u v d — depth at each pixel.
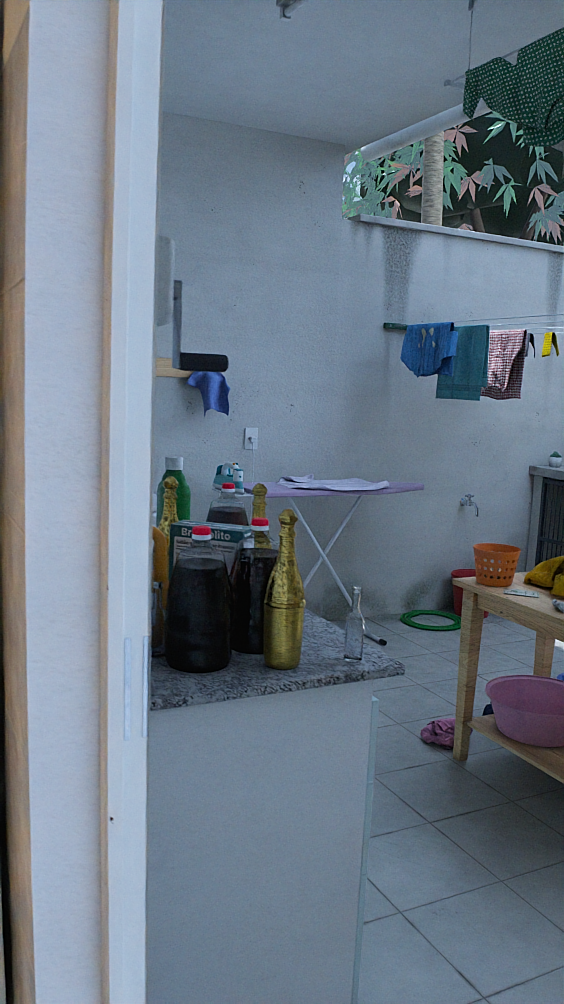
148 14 0.903
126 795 1.040
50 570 0.975
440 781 2.890
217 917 1.440
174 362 1.107
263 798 1.444
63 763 1.019
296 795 1.474
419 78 3.370
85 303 0.945
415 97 3.602
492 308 4.997
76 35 0.893
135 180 0.927
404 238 4.647
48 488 0.959
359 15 2.801
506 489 5.265
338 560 4.783
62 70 0.893
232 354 4.298
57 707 1.005
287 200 4.299
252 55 3.204
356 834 1.549
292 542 1.443
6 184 1.044
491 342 4.681
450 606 5.207
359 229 4.512
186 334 4.171
